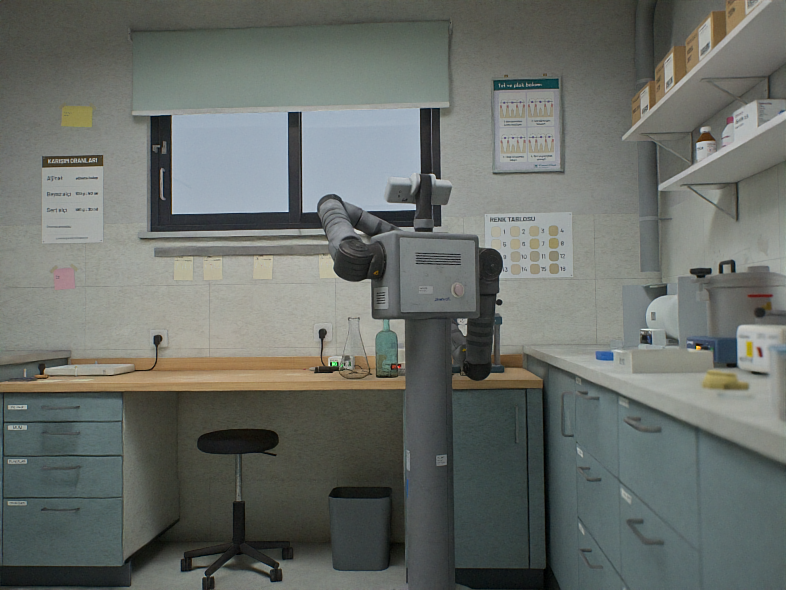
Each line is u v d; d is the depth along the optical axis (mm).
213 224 3415
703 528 1105
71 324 3384
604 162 3277
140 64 3342
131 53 3411
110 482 2720
